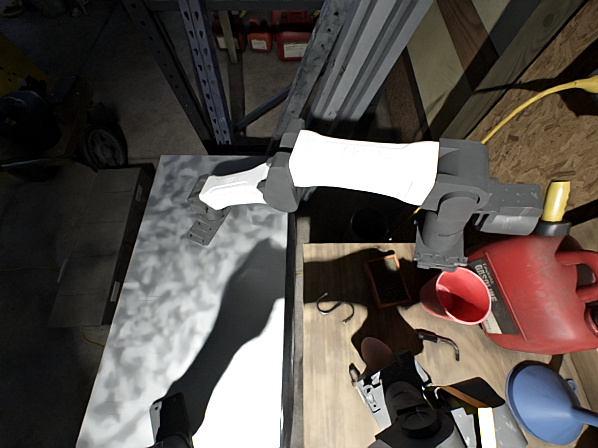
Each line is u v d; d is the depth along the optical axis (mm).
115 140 1611
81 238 1222
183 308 555
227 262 597
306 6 845
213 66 909
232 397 488
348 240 1362
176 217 645
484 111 740
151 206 658
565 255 365
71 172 1696
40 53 2207
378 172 270
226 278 581
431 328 492
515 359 470
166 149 1773
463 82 1028
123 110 1927
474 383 253
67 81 1555
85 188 1644
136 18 861
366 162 272
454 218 283
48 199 1612
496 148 684
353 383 442
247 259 600
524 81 597
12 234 1514
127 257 1253
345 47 594
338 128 1006
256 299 562
